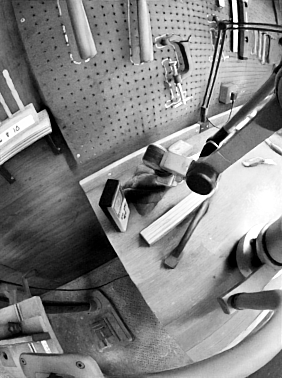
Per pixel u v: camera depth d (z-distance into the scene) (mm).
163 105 487
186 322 251
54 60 243
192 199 422
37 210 512
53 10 151
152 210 442
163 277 327
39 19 152
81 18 165
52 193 508
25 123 245
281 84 78
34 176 428
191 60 405
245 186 439
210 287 291
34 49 199
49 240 652
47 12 148
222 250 339
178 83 414
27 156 377
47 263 764
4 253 530
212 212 408
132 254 372
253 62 530
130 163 537
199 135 624
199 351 197
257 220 364
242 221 373
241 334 197
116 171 526
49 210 546
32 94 284
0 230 455
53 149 411
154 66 373
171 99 485
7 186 387
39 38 187
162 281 321
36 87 278
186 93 496
